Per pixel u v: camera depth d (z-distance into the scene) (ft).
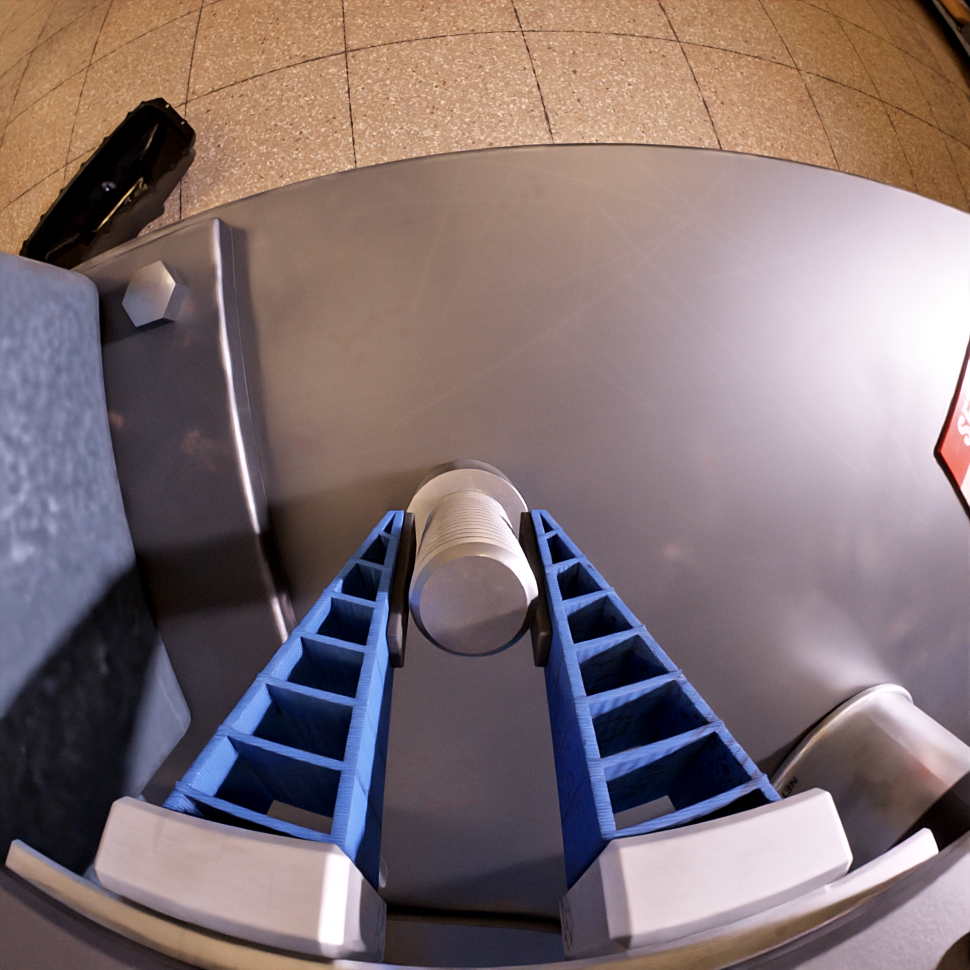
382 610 0.233
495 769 0.498
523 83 2.711
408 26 2.594
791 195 0.414
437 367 0.434
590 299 0.429
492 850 0.520
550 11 2.592
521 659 0.477
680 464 0.453
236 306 0.411
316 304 0.422
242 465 0.403
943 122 2.649
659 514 0.460
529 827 0.515
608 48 2.660
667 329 0.434
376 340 0.429
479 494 0.372
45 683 0.236
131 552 0.387
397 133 2.752
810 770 0.472
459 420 0.441
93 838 0.216
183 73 2.545
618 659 0.224
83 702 0.271
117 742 0.294
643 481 0.455
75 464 0.321
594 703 0.182
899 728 0.414
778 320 0.435
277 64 2.601
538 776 0.501
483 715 0.486
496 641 0.245
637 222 0.418
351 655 0.211
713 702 0.496
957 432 0.453
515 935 0.560
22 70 2.239
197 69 2.550
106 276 0.369
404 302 0.424
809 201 0.415
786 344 0.439
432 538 0.281
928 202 0.411
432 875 0.526
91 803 0.233
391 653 0.240
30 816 0.166
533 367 0.436
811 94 2.696
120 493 0.386
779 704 0.503
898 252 0.424
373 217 0.411
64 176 2.610
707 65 2.677
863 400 0.450
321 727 0.196
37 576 0.256
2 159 2.470
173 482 0.401
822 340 0.439
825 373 0.445
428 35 2.616
